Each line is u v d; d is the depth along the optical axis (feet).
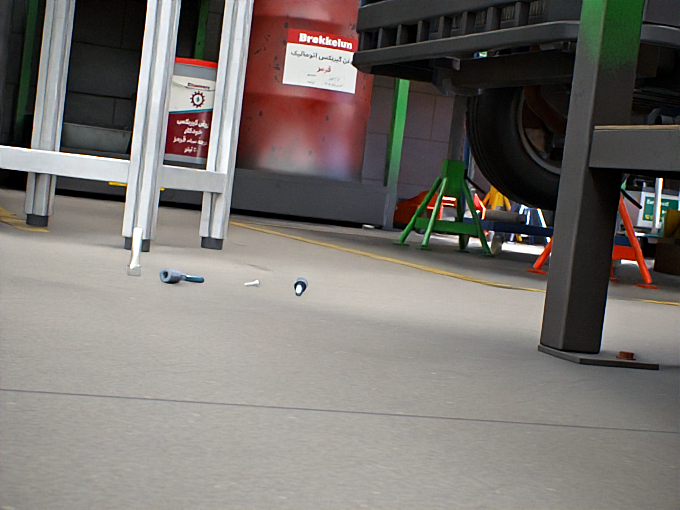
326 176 17.703
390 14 12.469
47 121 8.643
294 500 1.960
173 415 2.526
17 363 2.926
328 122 17.650
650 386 3.905
